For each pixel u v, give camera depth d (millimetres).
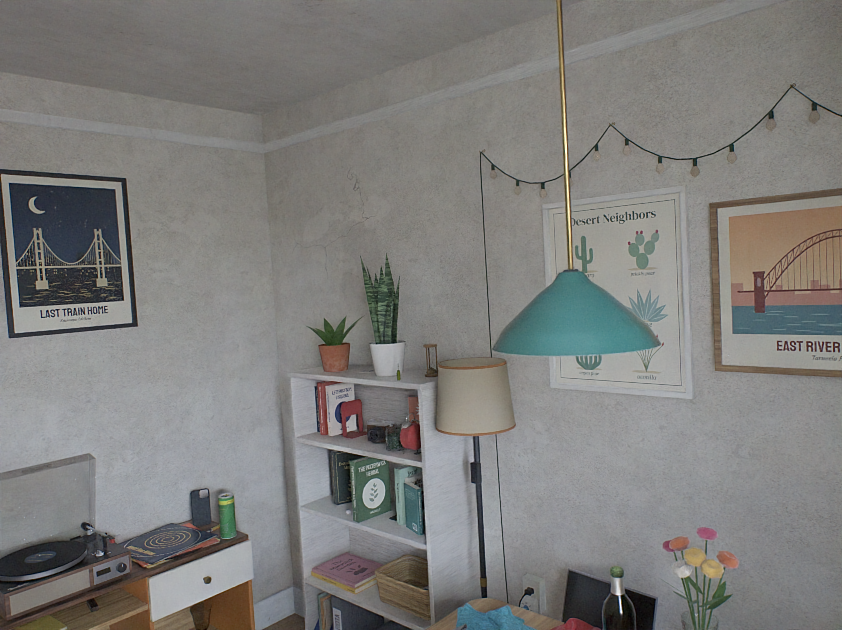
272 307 3444
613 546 2250
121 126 2848
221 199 3229
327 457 3069
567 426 2334
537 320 1145
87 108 2768
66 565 2332
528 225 2379
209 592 2697
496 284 2493
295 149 3237
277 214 3374
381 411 2946
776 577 1909
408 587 2573
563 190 2274
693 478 2049
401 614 2598
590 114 2186
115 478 2843
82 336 2747
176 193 3057
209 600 3096
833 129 1732
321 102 3081
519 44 2347
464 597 2570
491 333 2526
